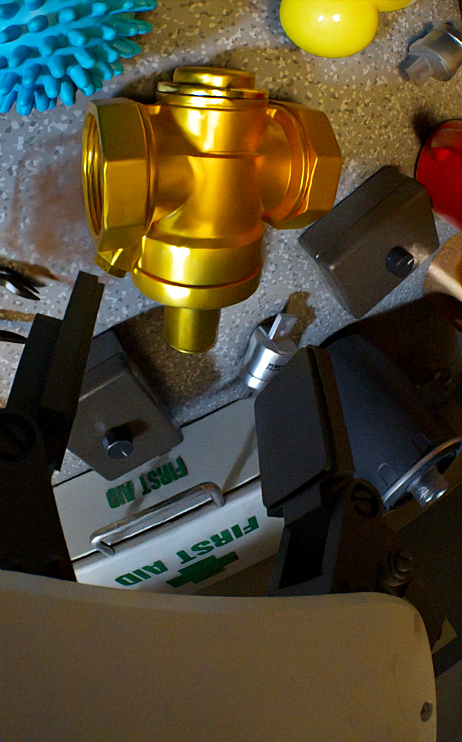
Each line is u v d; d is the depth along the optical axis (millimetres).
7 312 181
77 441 210
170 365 256
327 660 55
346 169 213
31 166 142
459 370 497
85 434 210
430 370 392
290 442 110
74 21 69
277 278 248
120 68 98
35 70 76
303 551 102
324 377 109
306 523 99
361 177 222
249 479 267
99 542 223
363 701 50
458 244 292
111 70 93
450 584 394
